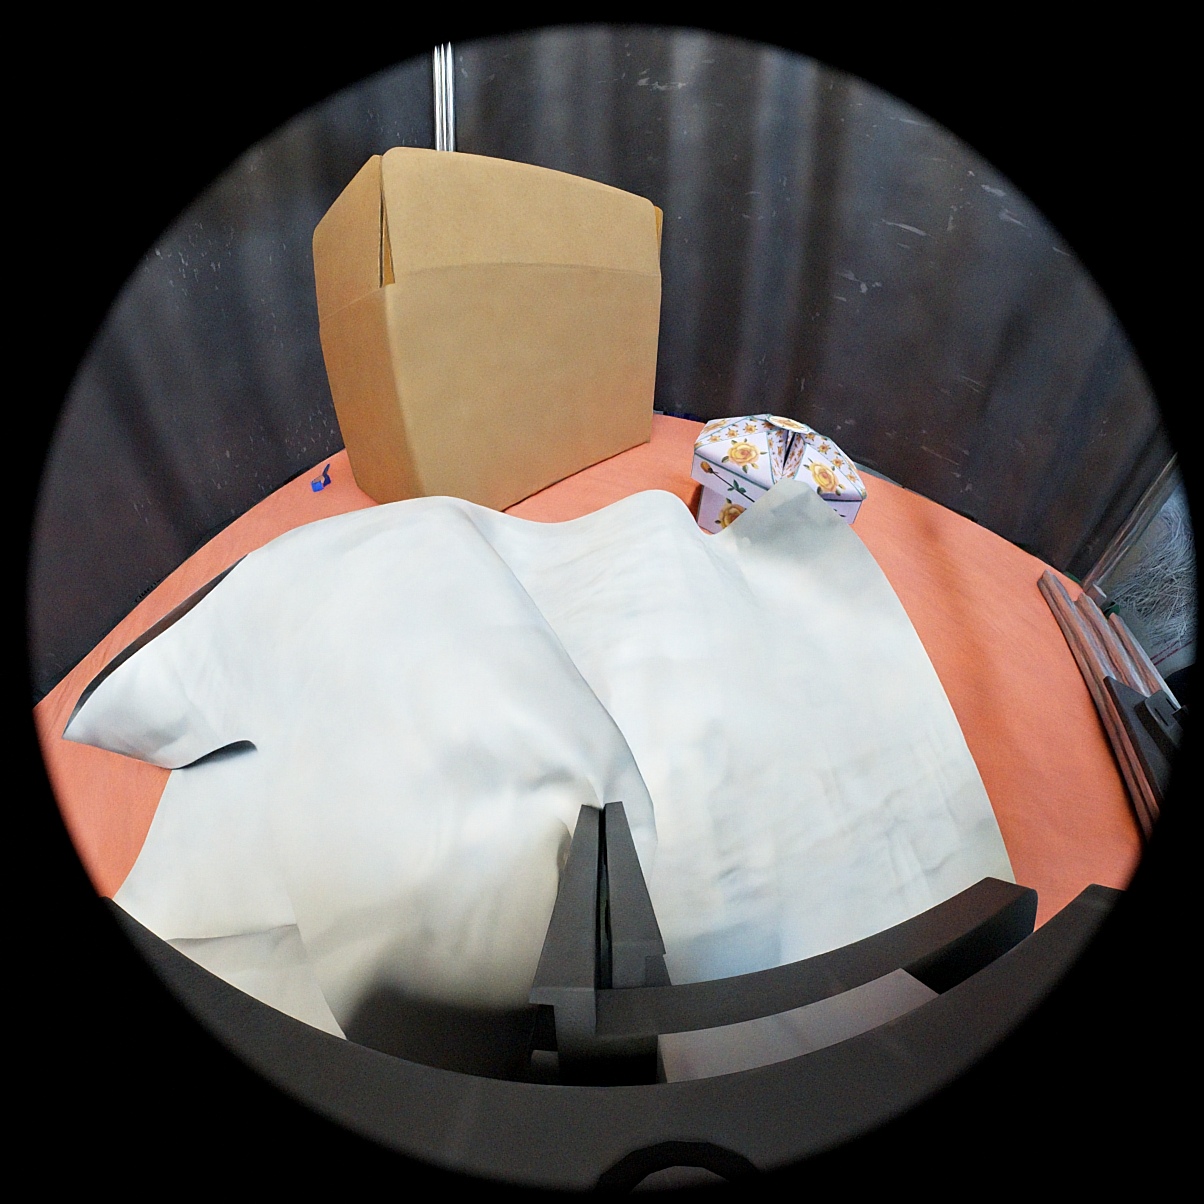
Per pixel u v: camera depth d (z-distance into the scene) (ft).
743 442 0.635
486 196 0.366
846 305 0.821
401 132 0.575
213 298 0.475
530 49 0.399
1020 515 0.866
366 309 0.415
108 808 0.220
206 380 0.585
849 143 0.421
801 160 0.548
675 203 0.795
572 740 0.287
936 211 0.451
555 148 0.726
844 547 0.566
